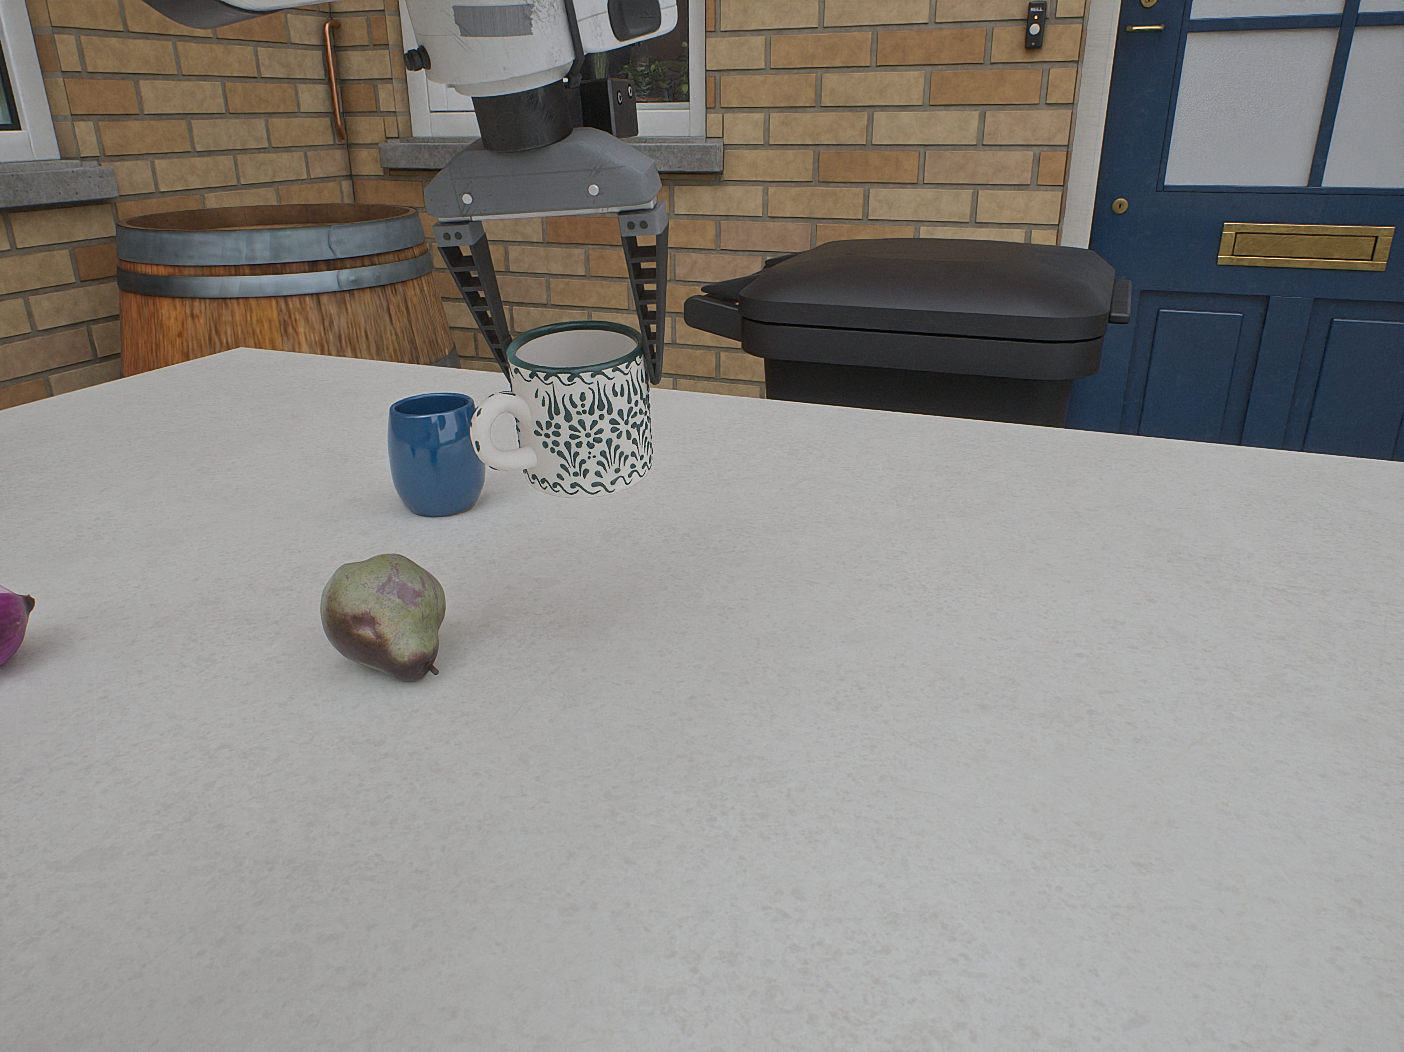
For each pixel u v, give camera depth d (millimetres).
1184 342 2211
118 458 1057
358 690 627
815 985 413
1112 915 447
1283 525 856
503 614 720
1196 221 2118
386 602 616
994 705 604
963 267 1274
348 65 2535
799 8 2099
